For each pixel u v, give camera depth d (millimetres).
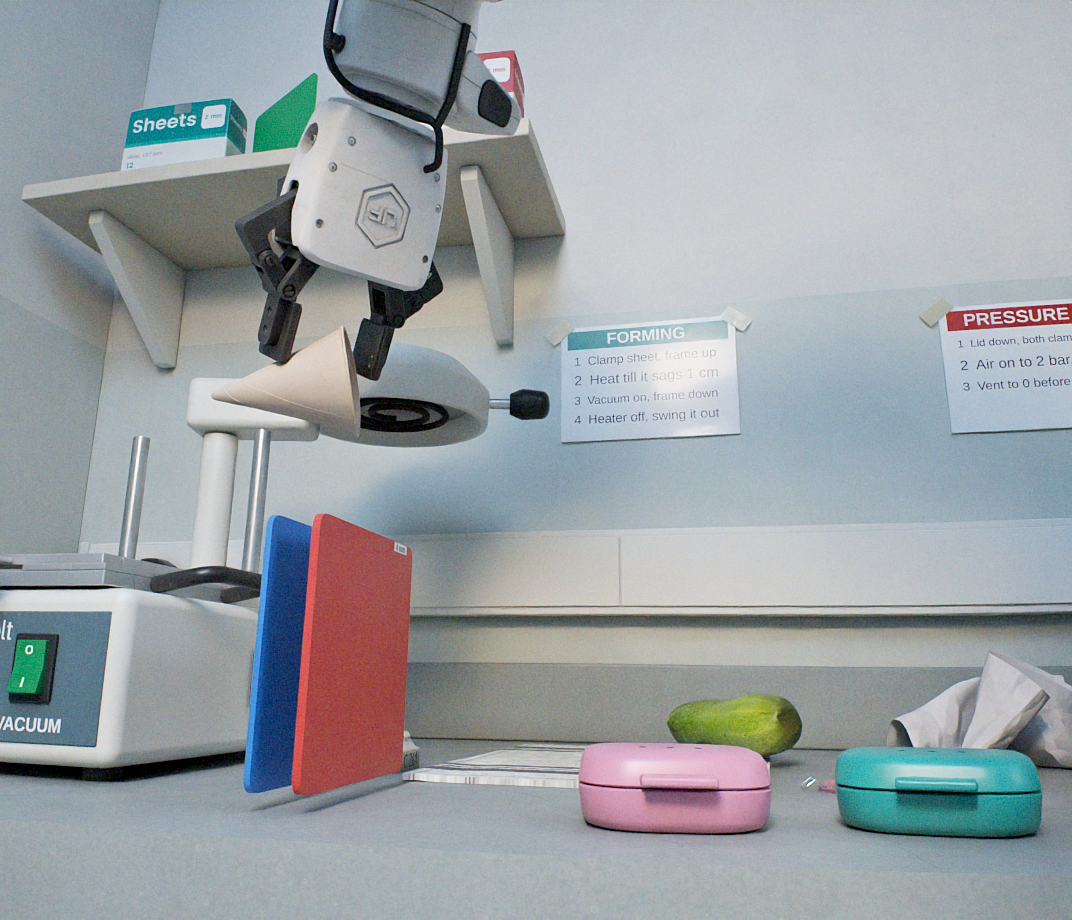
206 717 568
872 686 812
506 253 990
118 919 332
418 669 911
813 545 846
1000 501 846
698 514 907
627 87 1056
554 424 968
